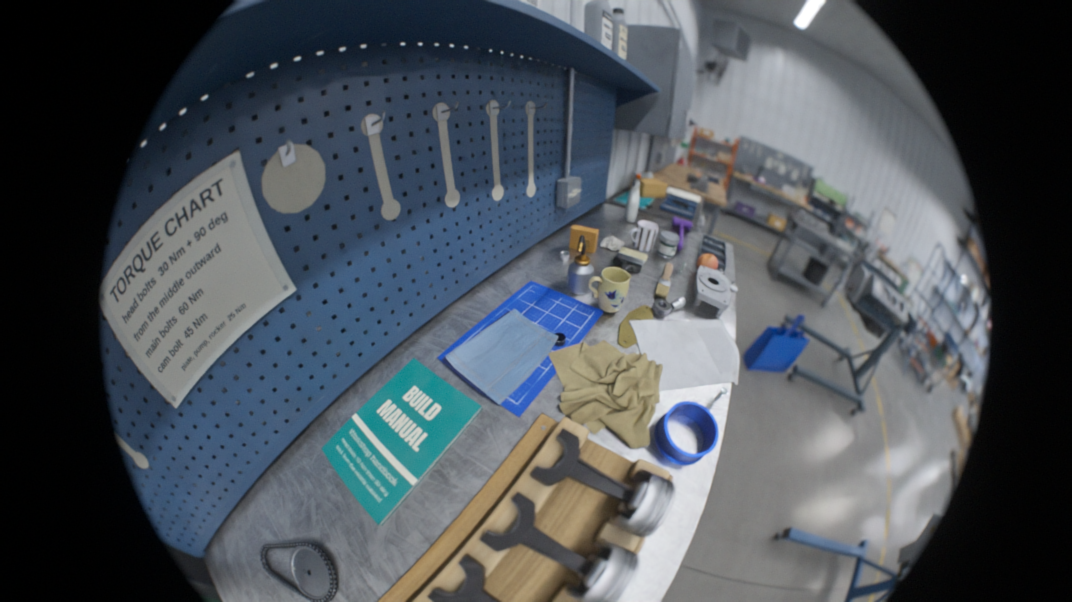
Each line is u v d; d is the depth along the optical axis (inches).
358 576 8.08
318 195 10.98
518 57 17.16
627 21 27.60
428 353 22.18
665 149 87.37
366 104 11.44
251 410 9.95
